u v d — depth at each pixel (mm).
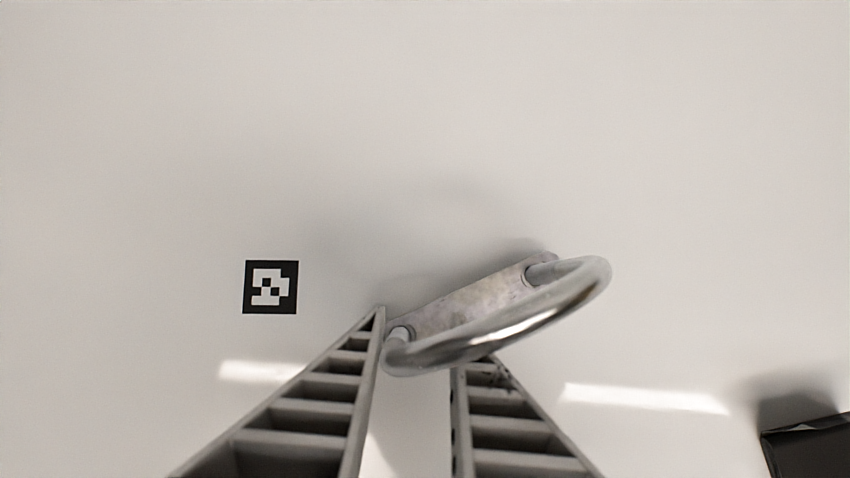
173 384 224
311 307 230
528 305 106
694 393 226
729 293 234
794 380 228
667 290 234
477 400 108
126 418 221
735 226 239
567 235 237
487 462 90
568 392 226
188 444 220
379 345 129
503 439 101
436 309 213
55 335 227
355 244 235
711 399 226
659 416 224
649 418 224
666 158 244
